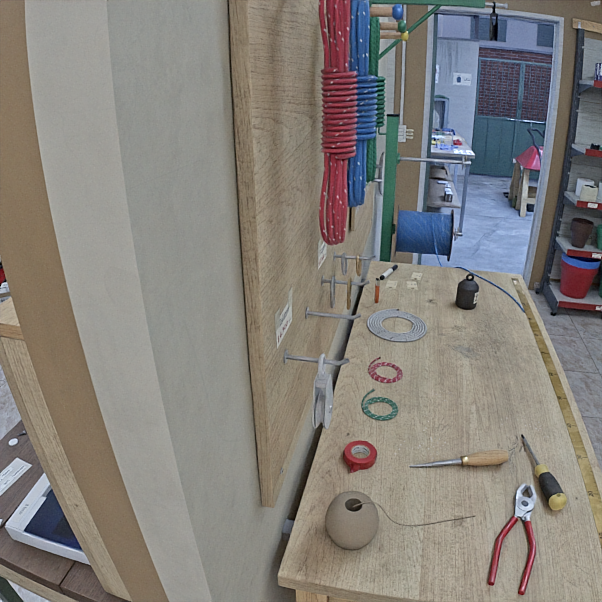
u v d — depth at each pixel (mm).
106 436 357
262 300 468
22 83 236
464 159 1842
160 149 283
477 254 4236
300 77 521
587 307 3025
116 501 400
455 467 843
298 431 721
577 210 3089
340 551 691
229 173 398
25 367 409
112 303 291
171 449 342
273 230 481
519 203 5629
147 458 356
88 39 216
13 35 223
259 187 422
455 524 726
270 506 608
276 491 612
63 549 645
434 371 1127
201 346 378
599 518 697
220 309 411
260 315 471
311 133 606
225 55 356
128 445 354
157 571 447
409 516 747
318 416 593
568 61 2724
